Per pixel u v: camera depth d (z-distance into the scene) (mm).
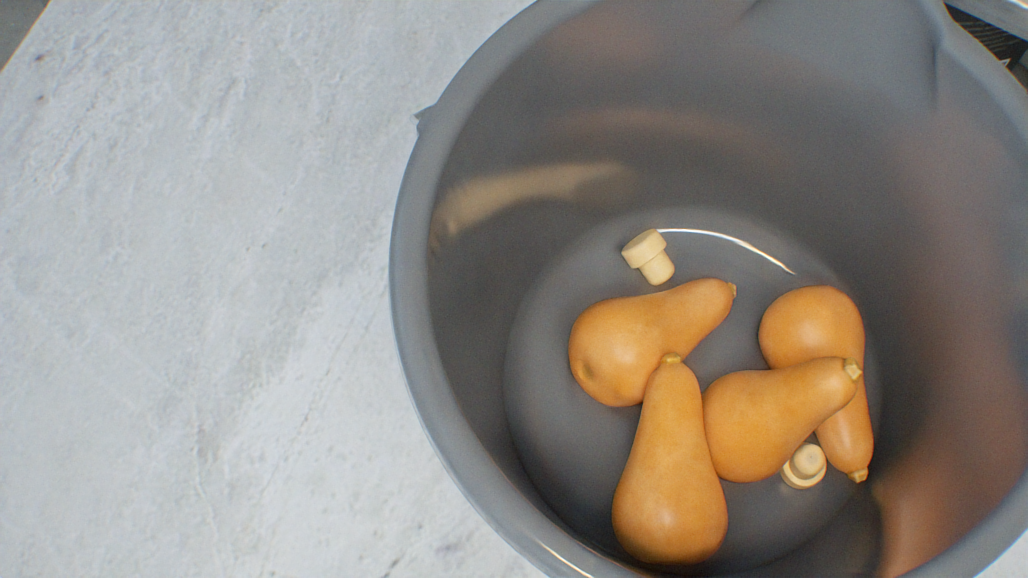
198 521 780
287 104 874
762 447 732
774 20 669
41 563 770
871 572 573
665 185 806
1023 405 599
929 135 669
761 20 669
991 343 655
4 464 790
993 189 642
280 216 847
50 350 815
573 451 792
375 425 801
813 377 704
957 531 558
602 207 806
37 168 858
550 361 811
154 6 900
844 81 685
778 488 785
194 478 789
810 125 727
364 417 803
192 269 834
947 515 593
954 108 642
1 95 876
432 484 790
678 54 689
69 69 883
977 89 621
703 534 696
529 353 810
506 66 617
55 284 830
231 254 838
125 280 831
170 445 796
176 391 807
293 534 778
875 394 791
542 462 787
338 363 814
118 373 811
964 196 667
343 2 901
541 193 739
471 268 680
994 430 617
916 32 641
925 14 630
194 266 835
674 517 691
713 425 744
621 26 654
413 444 798
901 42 652
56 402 804
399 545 777
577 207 787
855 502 748
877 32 658
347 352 817
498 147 658
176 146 863
